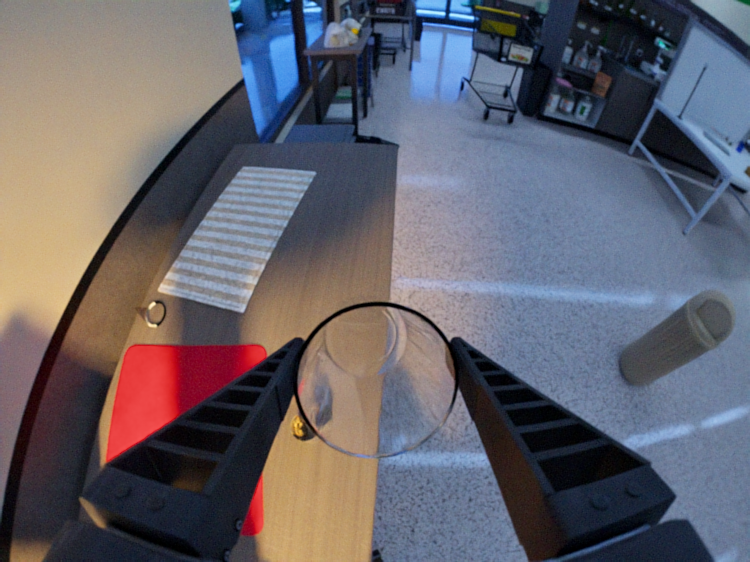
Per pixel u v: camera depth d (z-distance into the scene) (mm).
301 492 422
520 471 65
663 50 2096
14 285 304
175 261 672
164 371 520
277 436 472
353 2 2932
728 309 739
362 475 442
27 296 333
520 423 87
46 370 367
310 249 701
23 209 309
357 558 363
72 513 346
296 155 920
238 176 857
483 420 97
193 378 517
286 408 112
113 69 432
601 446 63
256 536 373
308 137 1282
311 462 451
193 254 685
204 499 51
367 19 4376
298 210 774
